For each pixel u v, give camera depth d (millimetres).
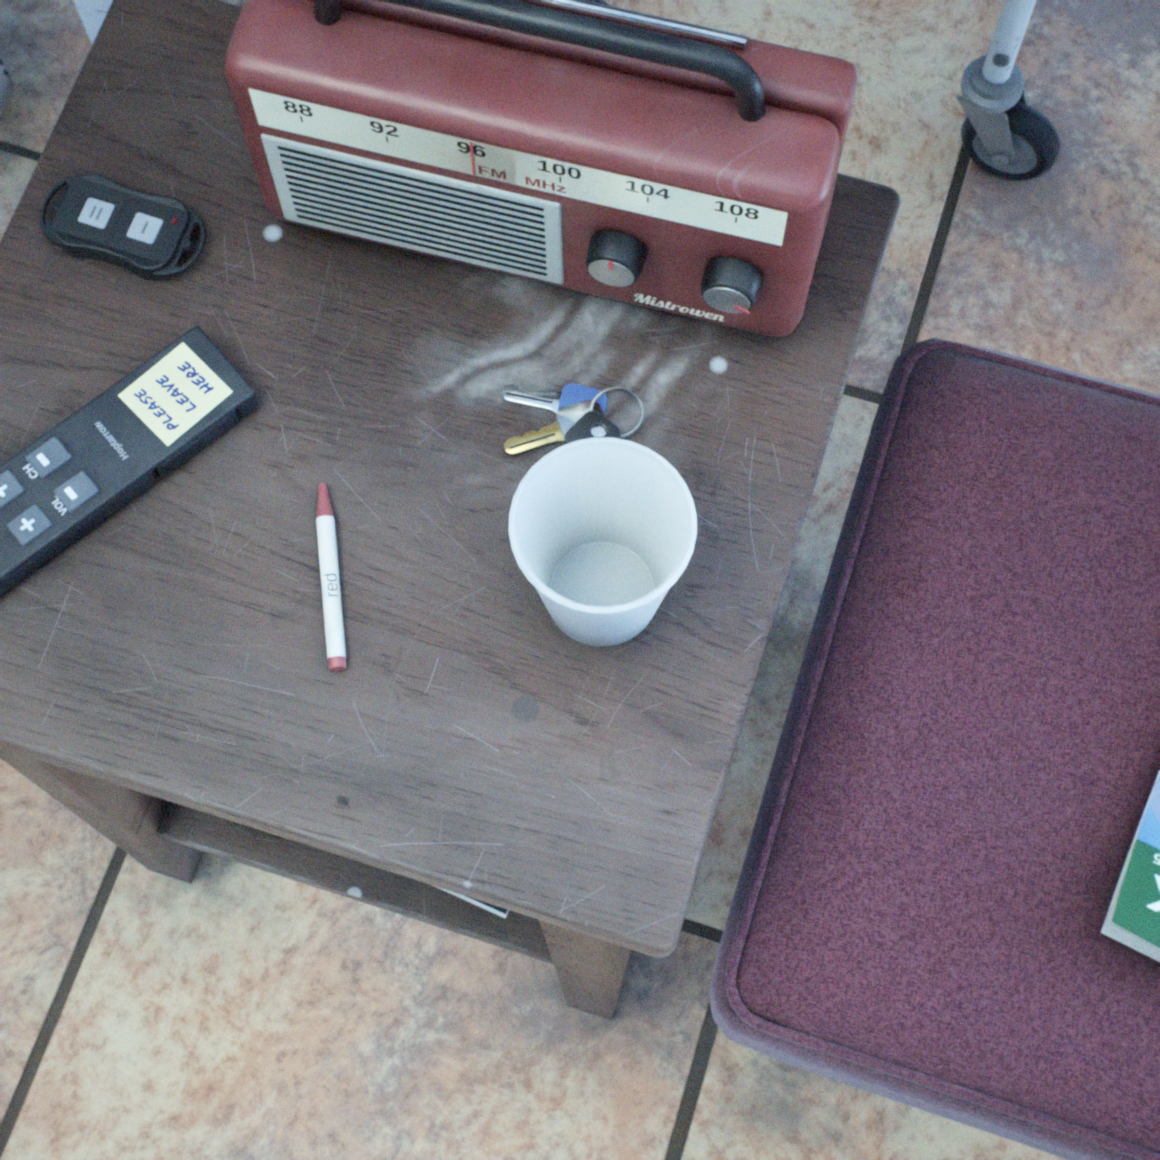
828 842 1008
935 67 1666
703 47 812
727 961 995
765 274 890
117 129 1003
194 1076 1391
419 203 911
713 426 945
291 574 921
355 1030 1400
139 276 975
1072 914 990
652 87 847
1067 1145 969
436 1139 1375
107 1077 1391
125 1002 1408
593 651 907
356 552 924
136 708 900
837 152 845
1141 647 1038
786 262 876
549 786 885
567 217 889
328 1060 1393
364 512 931
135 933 1425
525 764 889
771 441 942
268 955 1418
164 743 894
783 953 991
